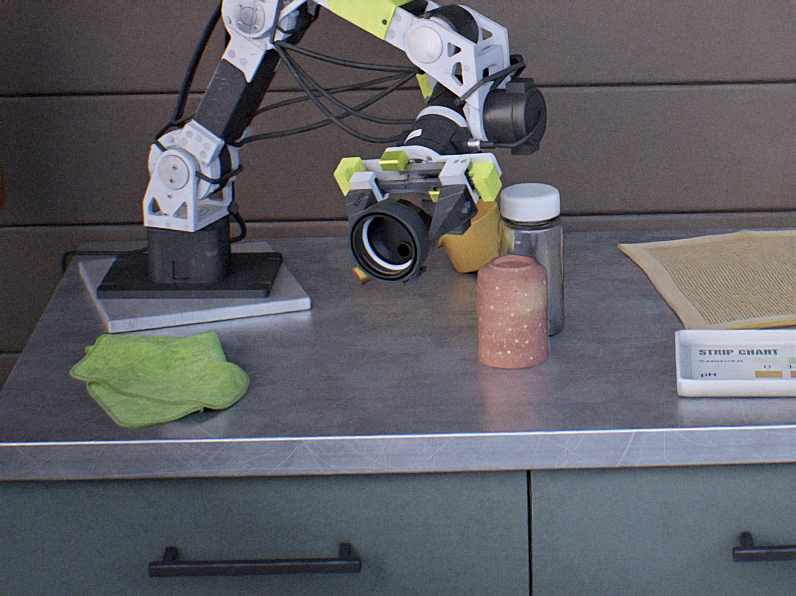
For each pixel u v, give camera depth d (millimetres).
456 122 2259
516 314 2222
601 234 2656
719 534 2139
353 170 2243
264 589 2123
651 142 2652
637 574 2143
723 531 2139
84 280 2482
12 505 2088
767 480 2130
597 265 2545
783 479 2131
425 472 2106
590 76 2630
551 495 2119
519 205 2286
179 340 2236
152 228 2411
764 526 2141
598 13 2613
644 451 2092
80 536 2099
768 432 2095
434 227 2166
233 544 2111
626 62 2629
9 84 2587
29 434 2069
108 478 2065
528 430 2083
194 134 2370
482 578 2134
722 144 2659
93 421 2101
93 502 2092
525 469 2089
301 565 2073
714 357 2252
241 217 2479
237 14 2315
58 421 2100
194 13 2582
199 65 2597
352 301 2428
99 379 2168
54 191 2619
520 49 2617
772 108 2653
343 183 2248
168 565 2066
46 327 2347
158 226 2409
